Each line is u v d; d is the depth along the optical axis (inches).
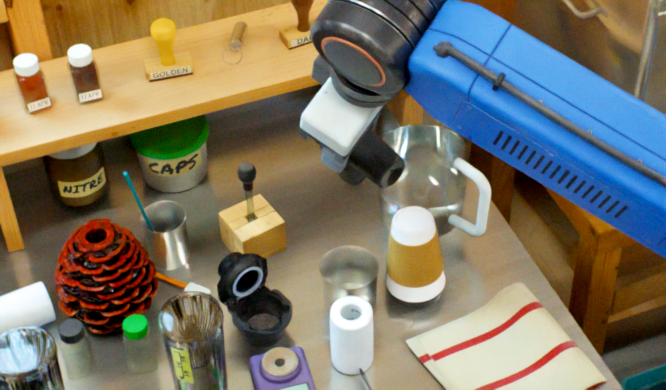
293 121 63.76
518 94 35.48
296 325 54.02
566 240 71.58
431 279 53.53
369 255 53.98
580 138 35.56
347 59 37.09
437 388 51.45
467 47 36.09
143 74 56.93
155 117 54.99
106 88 56.25
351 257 54.60
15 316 52.86
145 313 54.70
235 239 55.91
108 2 61.56
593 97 35.97
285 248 57.19
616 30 53.90
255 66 57.20
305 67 57.07
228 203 59.54
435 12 37.02
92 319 52.27
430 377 51.87
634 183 35.32
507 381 51.36
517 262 56.42
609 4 53.87
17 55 58.20
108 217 59.03
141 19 62.89
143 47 58.38
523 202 73.88
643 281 66.66
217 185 60.46
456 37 36.21
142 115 54.86
